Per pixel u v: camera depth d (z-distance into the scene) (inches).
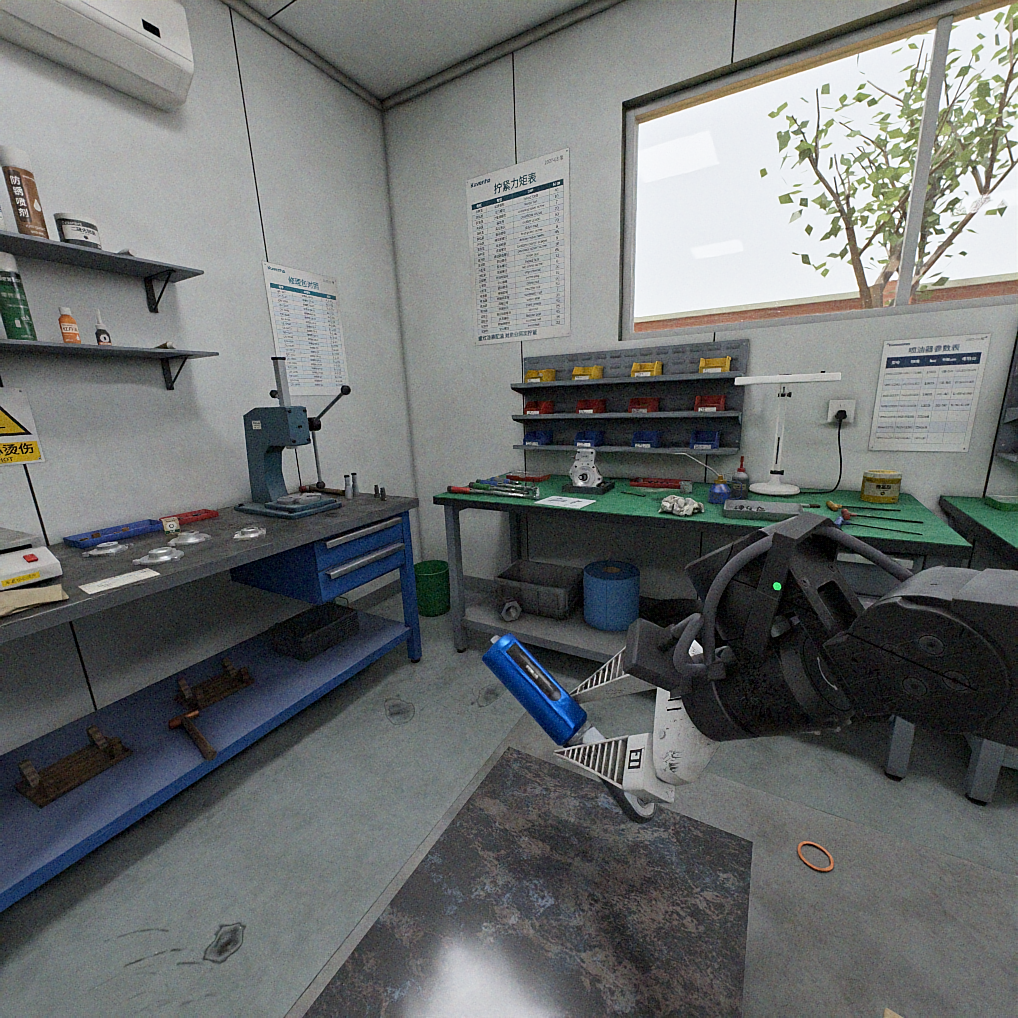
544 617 88.80
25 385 58.30
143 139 66.51
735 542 10.85
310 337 92.38
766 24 68.29
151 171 67.65
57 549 59.46
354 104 96.78
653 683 11.90
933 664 7.76
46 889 49.06
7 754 58.13
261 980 40.59
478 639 96.67
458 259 102.02
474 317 103.11
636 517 65.81
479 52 88.60
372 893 47.43
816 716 9.97
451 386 110.54
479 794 20.21
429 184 101.40
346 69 91.78
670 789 12.96
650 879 16.42
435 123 97.51
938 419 68.58
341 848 52.36
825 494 73.72
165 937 44.17
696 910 15.38
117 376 66.28
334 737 69.83
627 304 88.91
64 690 64.19
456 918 15.41
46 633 62.05
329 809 57.45
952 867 16.50
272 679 71.97
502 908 15.66
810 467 78.09
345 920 45.05
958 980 13.38
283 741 69.39
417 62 90.61
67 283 60.86
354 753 66.49
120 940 44.06
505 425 105.60
